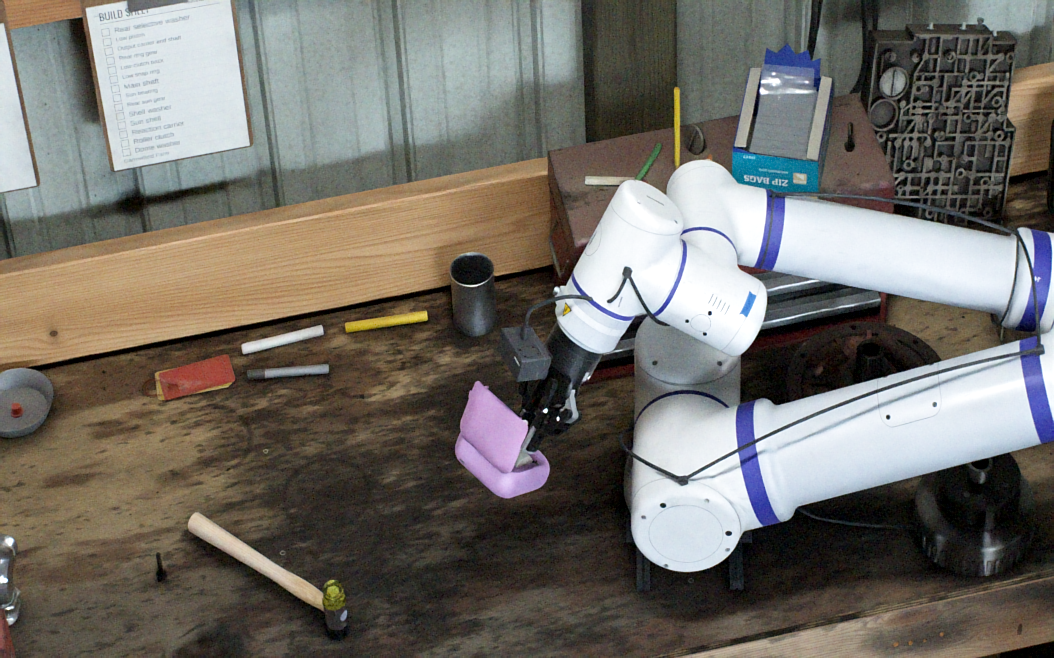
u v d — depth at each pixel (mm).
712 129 4044
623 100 4116
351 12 4024
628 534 3819
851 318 4103
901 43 4112
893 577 3773
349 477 3961
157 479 3978
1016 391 3408
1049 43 4371
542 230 4198
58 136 4052
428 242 4162
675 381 3631
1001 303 3496
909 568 3783
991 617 3806
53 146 4061
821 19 4228
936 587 3756
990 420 3422
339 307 4259
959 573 3772
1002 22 4317
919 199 4229
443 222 4143
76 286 4065
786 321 4049
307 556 3856
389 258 4166
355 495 3935
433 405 4057
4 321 4078
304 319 4204
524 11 4117
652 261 3311
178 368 4134
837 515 3860
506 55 4139
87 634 3774
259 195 4217
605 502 3901
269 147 4172
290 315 4196
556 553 3836
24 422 4072
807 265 3474
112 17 3760
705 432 3548
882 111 4158
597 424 4012
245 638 3755
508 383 4082
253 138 4150
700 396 3618
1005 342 4077
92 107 4031
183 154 3940
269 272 4131
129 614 3796
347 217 4095
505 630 3741
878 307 4105
